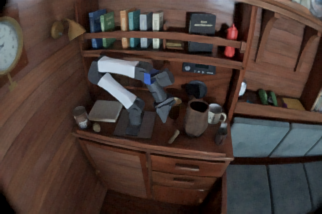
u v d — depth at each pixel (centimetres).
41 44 55.4
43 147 63.2
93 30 84.9
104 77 77.6
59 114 76.0
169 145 83.7
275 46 88.3
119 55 85.7
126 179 110.6
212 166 83.0
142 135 86.8
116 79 125.3
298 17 59.6
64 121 80.8
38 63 56.2
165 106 76.9
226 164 83.9
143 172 98.0
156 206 133.7
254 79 105.9
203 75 97.0
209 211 99.0
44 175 61.7
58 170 74.0
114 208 128.6
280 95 108.4
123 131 88.5
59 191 72.2
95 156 98.7
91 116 96.7
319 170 100.7
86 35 81.6
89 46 93.4
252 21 63.2
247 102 94.8
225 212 72.5
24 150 49.9
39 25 50.7
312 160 122.1
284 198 90.2
